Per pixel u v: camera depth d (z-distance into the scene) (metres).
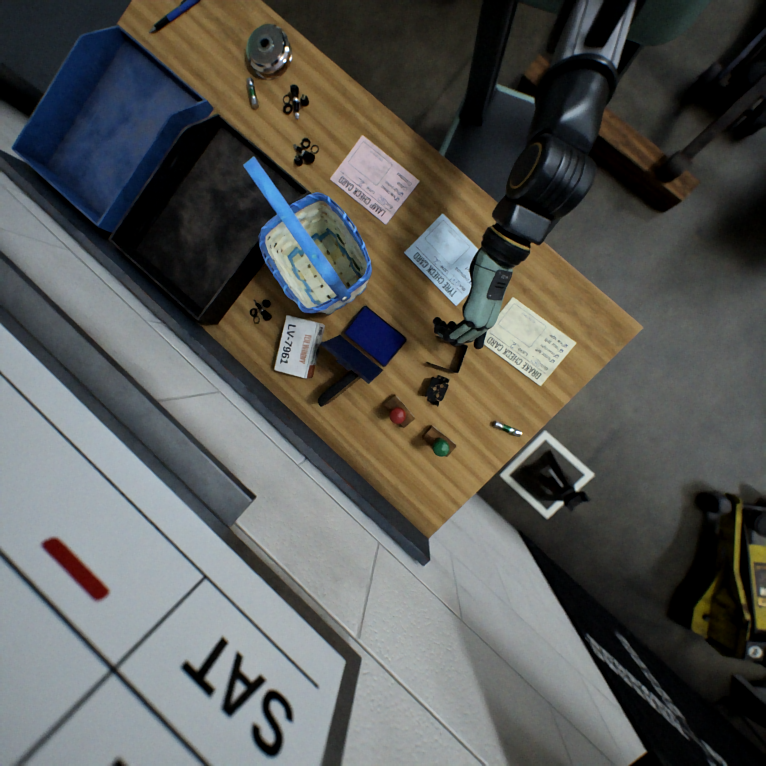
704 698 1.479
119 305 0.572
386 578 0.496
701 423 1.410
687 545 1.448
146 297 0.619
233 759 0.202
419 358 0.632
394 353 0.628
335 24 1.495
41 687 0.171
